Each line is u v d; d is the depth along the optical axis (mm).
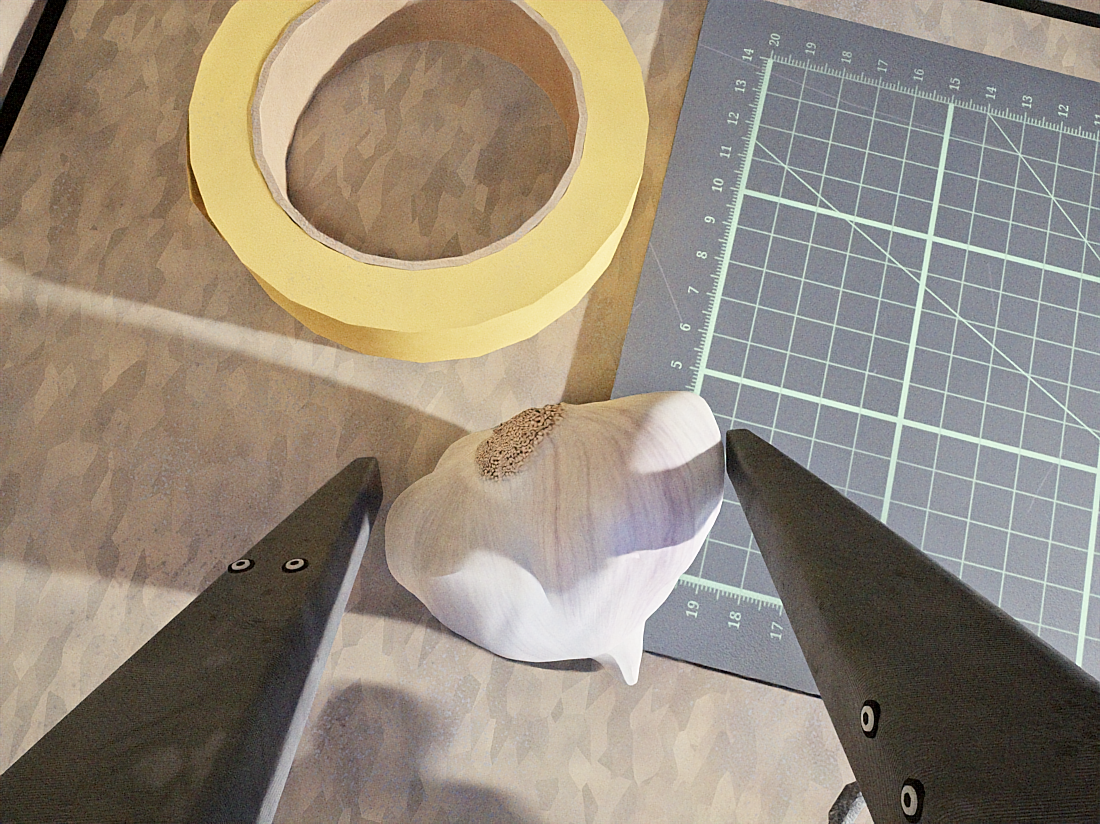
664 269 219
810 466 209
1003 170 229
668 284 218
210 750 96
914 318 218
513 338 213
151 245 221
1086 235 225
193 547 204
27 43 229
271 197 198
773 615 201
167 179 225
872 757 96
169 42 234
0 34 219
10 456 208
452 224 225
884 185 226
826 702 113
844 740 106
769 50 234
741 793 196
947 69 235
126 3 236
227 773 94
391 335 196
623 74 208
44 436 209
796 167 227
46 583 201
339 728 196
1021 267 222
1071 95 234
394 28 229
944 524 207
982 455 211
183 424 211
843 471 209
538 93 234
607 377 217
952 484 209
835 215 224
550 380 216
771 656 199
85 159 225
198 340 215
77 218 222
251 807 98
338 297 193
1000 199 227
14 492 206
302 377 214
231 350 215
